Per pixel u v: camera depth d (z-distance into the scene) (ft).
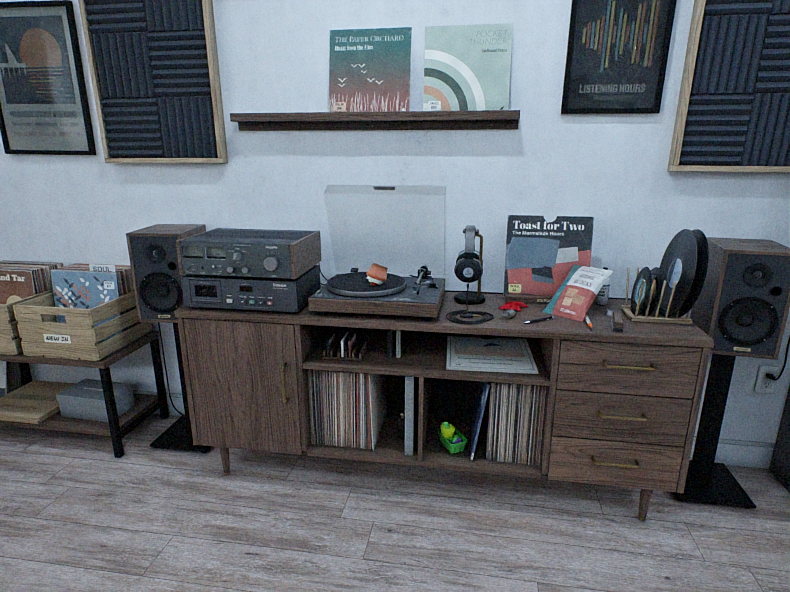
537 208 6.607
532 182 6.527
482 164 6.564
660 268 6.164
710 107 5.858
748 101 5.787
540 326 5.561
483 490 6.595
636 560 5.491
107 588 5.150
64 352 6.922
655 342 5.267
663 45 5.835
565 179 6.452
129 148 7.169
